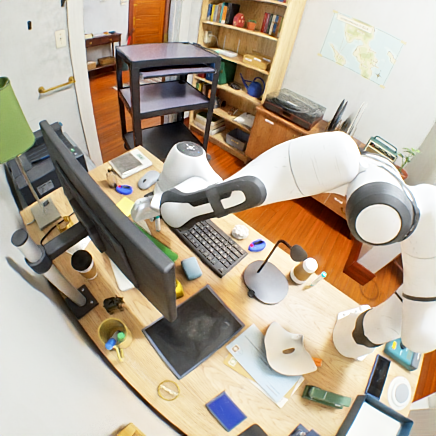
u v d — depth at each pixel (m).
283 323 0.624
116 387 0.379
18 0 0.670
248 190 0.391
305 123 1.621
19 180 0.792
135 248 0.285
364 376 0.501
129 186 0.892
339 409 0.430
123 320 0.555
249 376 0.497
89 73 3.542
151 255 0.272
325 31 1.478
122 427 0.220
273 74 1.726
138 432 0.213
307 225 1.918
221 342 0.555
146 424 0.304
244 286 0.698
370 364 0.529
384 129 1.579
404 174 1.347
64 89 1.263
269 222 1.877
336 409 0.430
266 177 0.390
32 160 0.945
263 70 1.735
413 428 0.578
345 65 1.532
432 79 1.128
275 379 0.493
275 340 0.577
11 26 0.734
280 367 0.502
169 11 1.643
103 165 0.974
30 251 0.322
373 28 1.229
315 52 1.631
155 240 0.735
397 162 1.621
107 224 0.337
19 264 0.400
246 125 2.144
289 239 1.784
